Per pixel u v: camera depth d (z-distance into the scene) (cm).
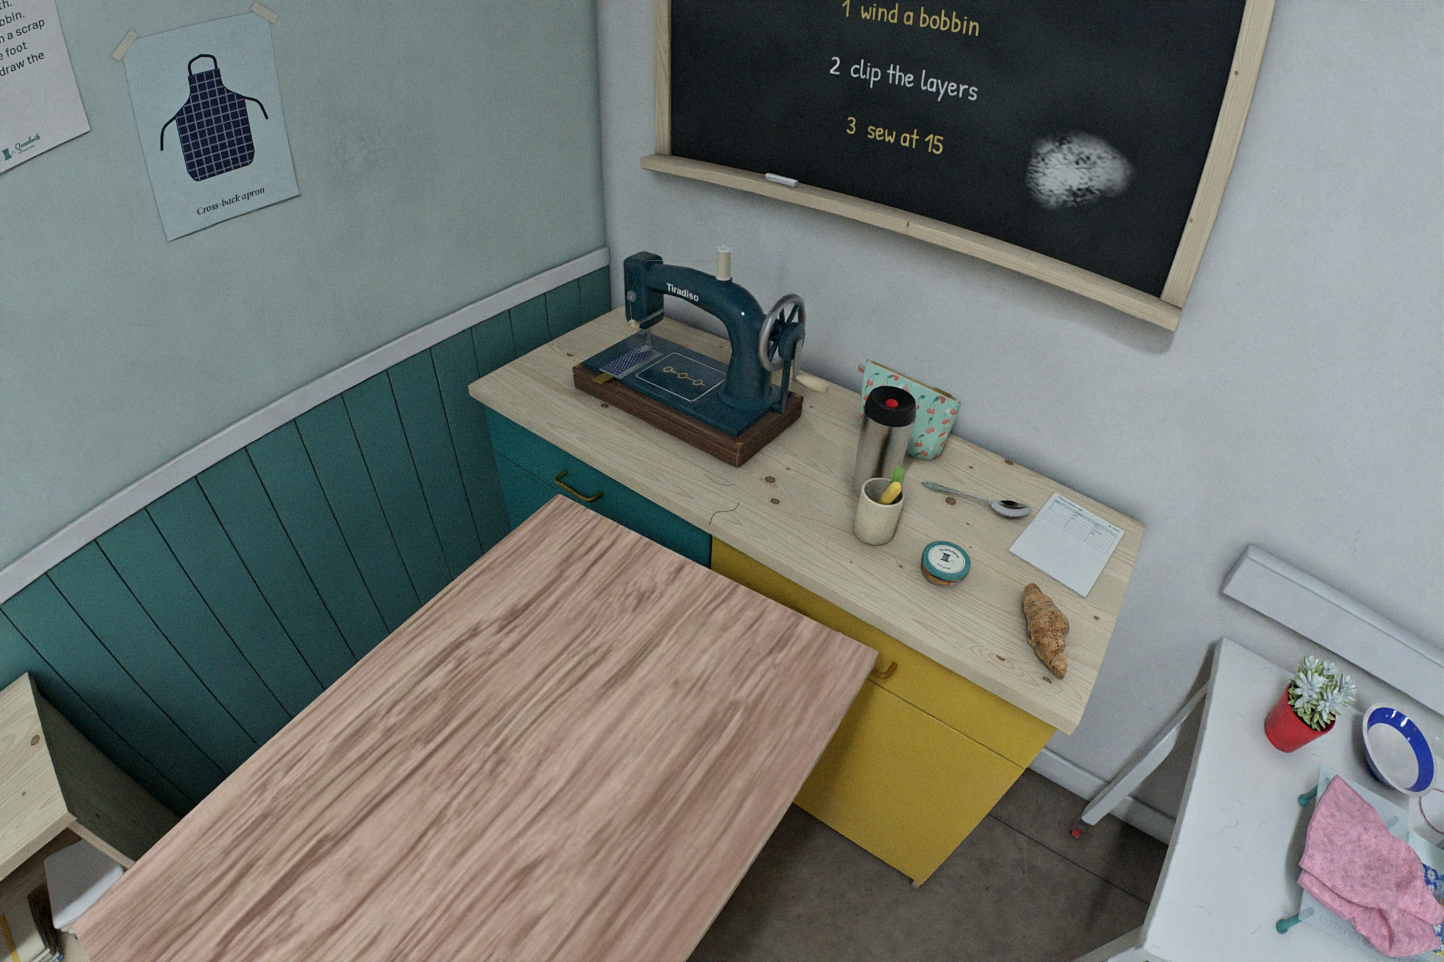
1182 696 122.4
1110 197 87.2
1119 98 78.3
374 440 134.6
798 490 115.2
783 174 122.2
